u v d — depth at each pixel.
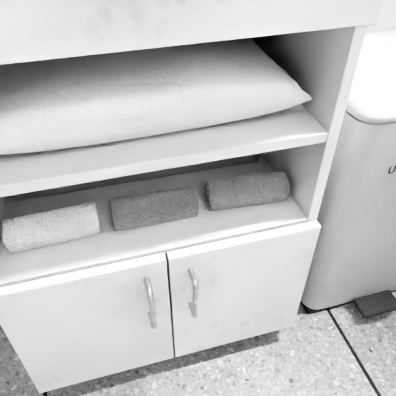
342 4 0.462
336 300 0.990
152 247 0.673
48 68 0.557
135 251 0.667
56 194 0.770
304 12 0.456
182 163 0.570
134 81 0.547
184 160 0.568
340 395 0.862
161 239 0.686
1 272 0.635
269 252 0.720
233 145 0.582
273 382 0.882
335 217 0.802
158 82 0.549
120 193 0.772
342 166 0.734
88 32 0.408
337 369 0.904
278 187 0.721
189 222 0.716
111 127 0.538
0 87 0.545
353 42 0.520
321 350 0.937
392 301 0.985
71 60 0.570
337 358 0.923
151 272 0.667
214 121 0.587
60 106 0.516
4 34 0.388
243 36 0.454
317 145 0.645
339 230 0.818
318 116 0.627
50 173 0.534
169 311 0.751
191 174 0.815
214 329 0.835
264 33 0.459
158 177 0.801
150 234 0.694
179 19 0.424
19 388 0.872
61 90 0.526
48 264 0.646
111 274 0.644
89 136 0.541
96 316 0.701
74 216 0.657
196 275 0.705
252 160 0.830
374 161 0.711
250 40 0.677
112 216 0.667
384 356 0.926
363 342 0.951
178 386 0.876
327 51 0.573
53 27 0.396
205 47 0.598
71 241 0.682
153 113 0.547
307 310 0.998
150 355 0.831
